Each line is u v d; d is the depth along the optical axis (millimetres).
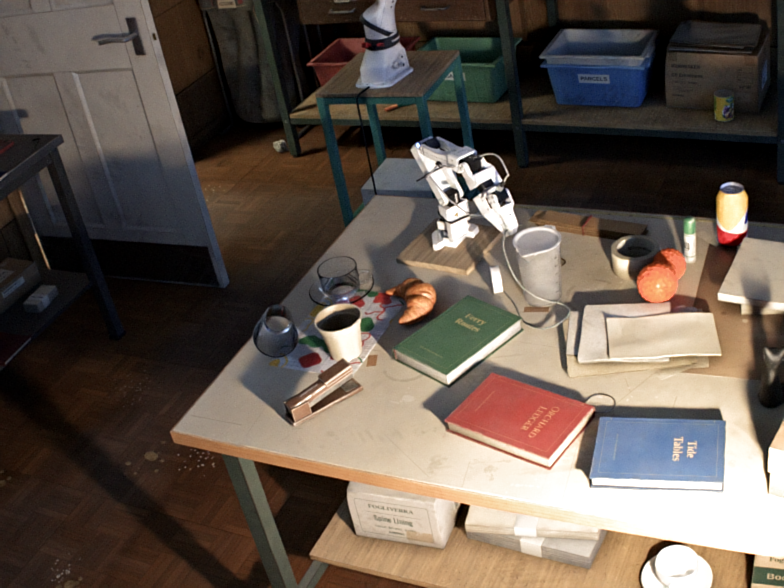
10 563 2697
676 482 1507
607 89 3965
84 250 3392
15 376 3509
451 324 1940
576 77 3987
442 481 1626
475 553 2188
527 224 2266
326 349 1992
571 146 4264
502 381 1774
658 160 4030
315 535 2619
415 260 2190
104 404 3274
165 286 3860
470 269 2134
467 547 2208
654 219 2190
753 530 1413
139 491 2879
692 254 2012
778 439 1422
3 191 3030
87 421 3210
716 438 1559
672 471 1518
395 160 3852
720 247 2051
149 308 3743
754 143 4019
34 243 4003
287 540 2620
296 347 2015
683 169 3932
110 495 2883
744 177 3799
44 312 3340
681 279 1982
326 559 2252
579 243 2161
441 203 2135
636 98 3938
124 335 3614
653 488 1523
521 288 2055
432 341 1904
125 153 3579
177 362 3409
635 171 3983
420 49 4394
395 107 4357
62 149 3696
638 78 3877
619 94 3957
